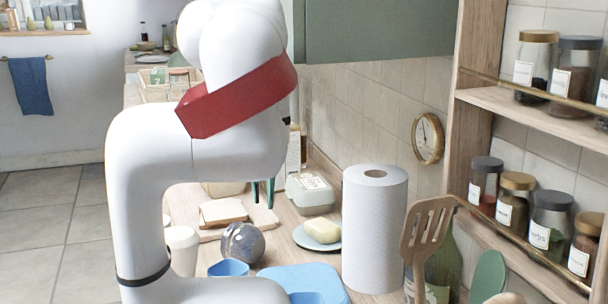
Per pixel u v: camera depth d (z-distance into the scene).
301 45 0.794
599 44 0.621
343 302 0.997
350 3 0.794
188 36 0.595
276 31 0.509
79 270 2.891
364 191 0.994
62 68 4.175
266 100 0.488
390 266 1.047
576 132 0.609
